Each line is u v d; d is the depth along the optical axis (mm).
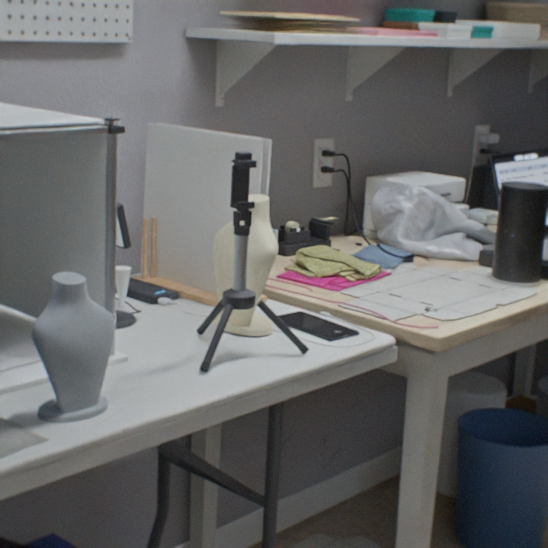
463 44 2374
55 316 1304
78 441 1270
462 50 2752
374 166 2618
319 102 2413
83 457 1280
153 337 1684
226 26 2148
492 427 2693
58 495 2062
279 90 2305
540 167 2625
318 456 2684
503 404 2823
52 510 2058
